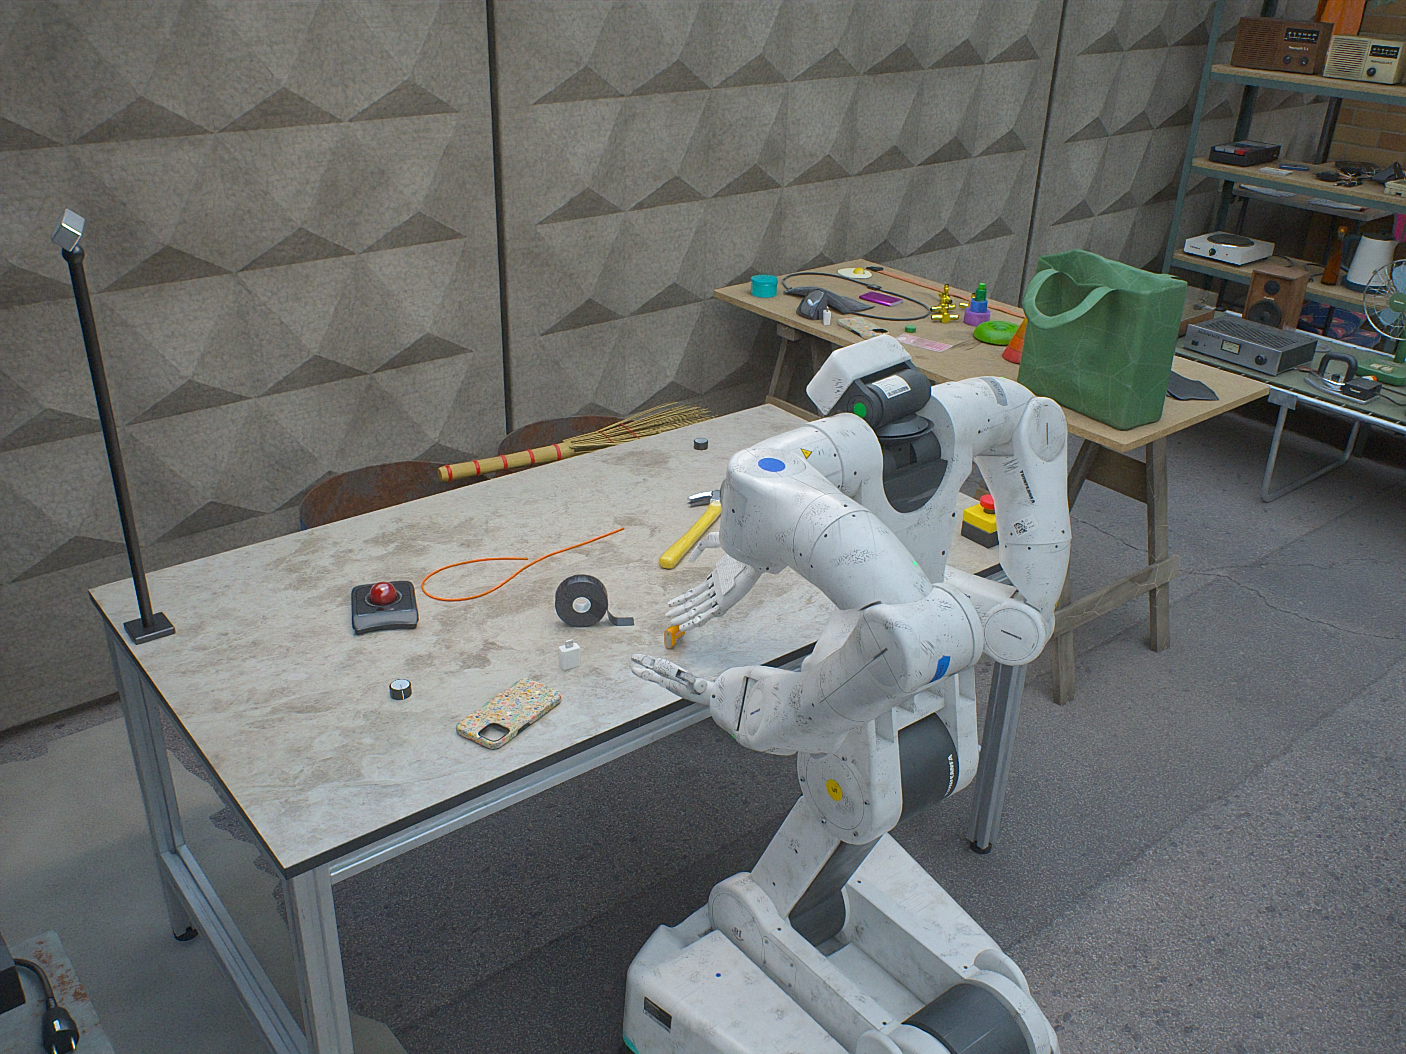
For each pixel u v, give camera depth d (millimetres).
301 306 2948
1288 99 5507
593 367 3580
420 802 1628
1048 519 1623
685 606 1954
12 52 2396
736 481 1326
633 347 3665
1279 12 5173
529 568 2187
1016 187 4528
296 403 3042
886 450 1505
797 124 3748
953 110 4145
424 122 2988
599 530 2322
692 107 3480
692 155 3527
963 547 2307
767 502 1294
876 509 1474
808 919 1914
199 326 2812
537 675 1895
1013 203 4549
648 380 3735
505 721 1770
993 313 3567
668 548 2229
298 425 3058
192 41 2598
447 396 3296
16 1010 1505
